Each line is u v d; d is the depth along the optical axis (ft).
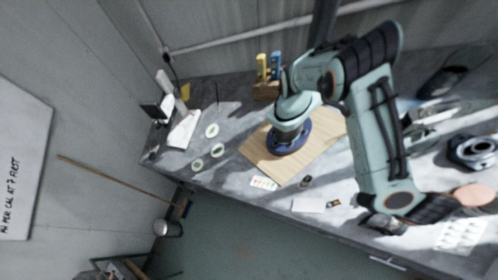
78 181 3.595
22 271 3.586
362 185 0.829
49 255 3.875
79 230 4.161
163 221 5.724
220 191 2.714
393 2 1.357
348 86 0.701
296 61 1.135
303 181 1.898
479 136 1.362
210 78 2.944
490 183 1.322
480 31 1.349
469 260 1.359
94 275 4.104
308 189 2.020
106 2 2.519
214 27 2.190
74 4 2.407
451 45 1.465
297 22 1.732
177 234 6.480
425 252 1.489
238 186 2.539
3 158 2.551
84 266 4.822
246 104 2.533
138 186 4.960
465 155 1.352
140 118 4.000
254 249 5.008
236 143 2.595
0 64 2.173
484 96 1.358
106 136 3.600
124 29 2.842
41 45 2.355
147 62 3.357
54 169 3.163
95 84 3.031
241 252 5.234
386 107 0.666
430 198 0.698
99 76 3.020
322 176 1.948
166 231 5.684
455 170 1.420
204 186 2.900
